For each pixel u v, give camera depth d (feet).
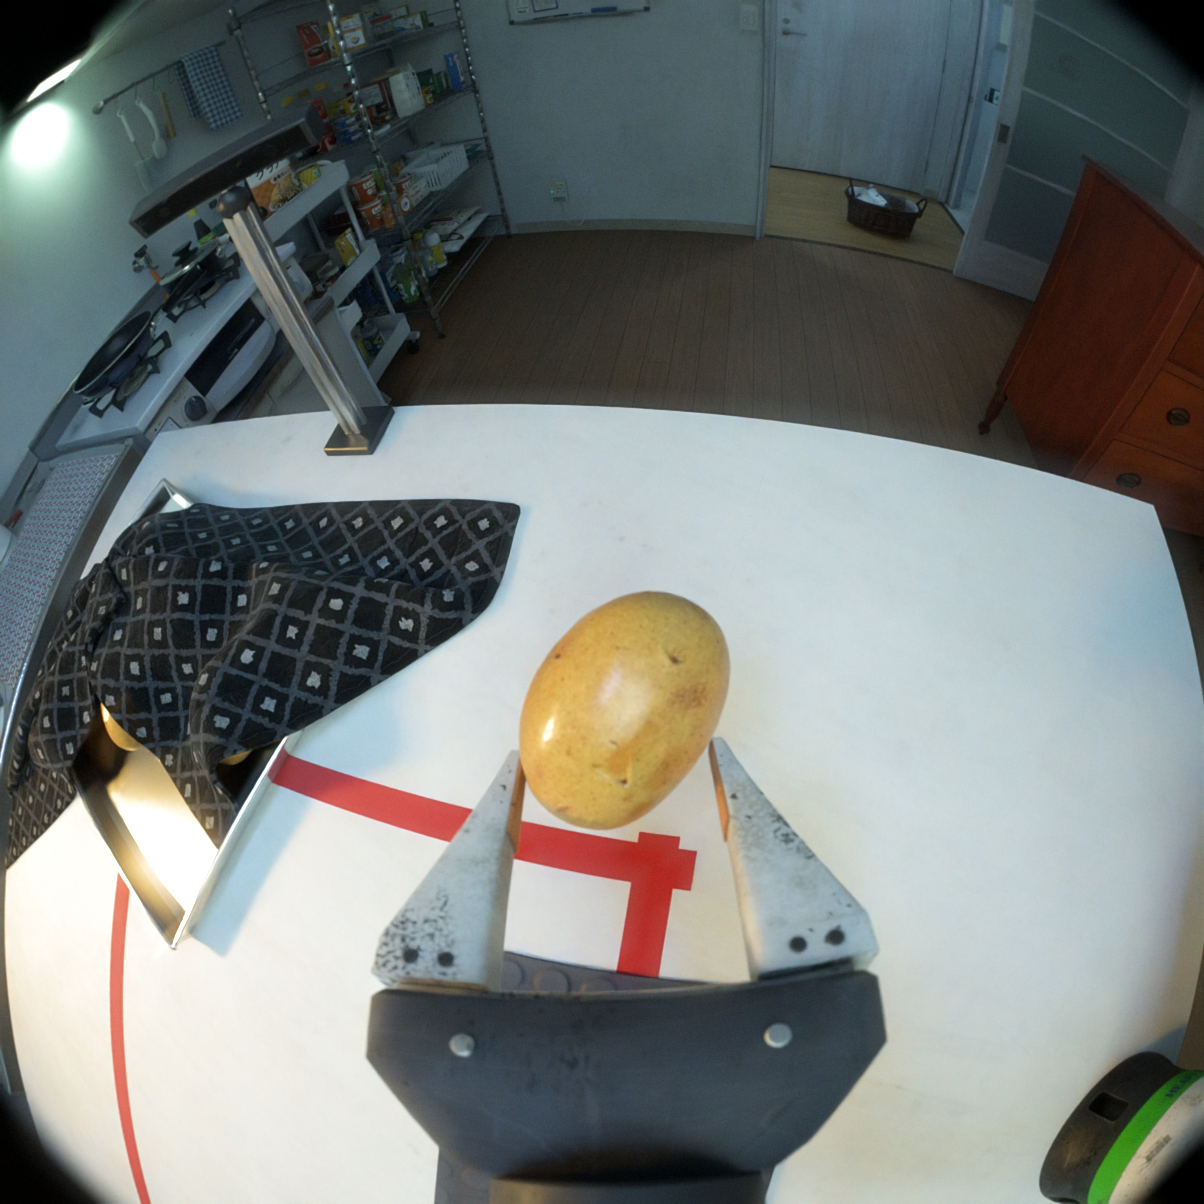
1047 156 3.841
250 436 1.741
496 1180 0.207
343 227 4.720
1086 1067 0.618
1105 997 0.702
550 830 1.073
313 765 1.164
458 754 1.159
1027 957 0.816
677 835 1.050
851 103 6.568
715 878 1.004
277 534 1.454
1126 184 1.637
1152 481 2.973
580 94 5.077
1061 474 3.355
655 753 0.518
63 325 2.133
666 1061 0.285
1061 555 1.244
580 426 1.554
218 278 2.804
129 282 2.633
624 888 1.010
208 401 2.585
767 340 5.607
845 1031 0.285
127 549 1.271
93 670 1.063
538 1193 0.184
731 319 5.822
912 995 0.835
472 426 1.598
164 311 2.098
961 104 5.590
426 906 0.431
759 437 1.486
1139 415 2.493
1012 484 1.362
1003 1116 0.624
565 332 5.911
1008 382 4.063
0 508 1.953
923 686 1.134
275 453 1.669
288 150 0.743
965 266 6.074
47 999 0.758
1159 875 0.807
